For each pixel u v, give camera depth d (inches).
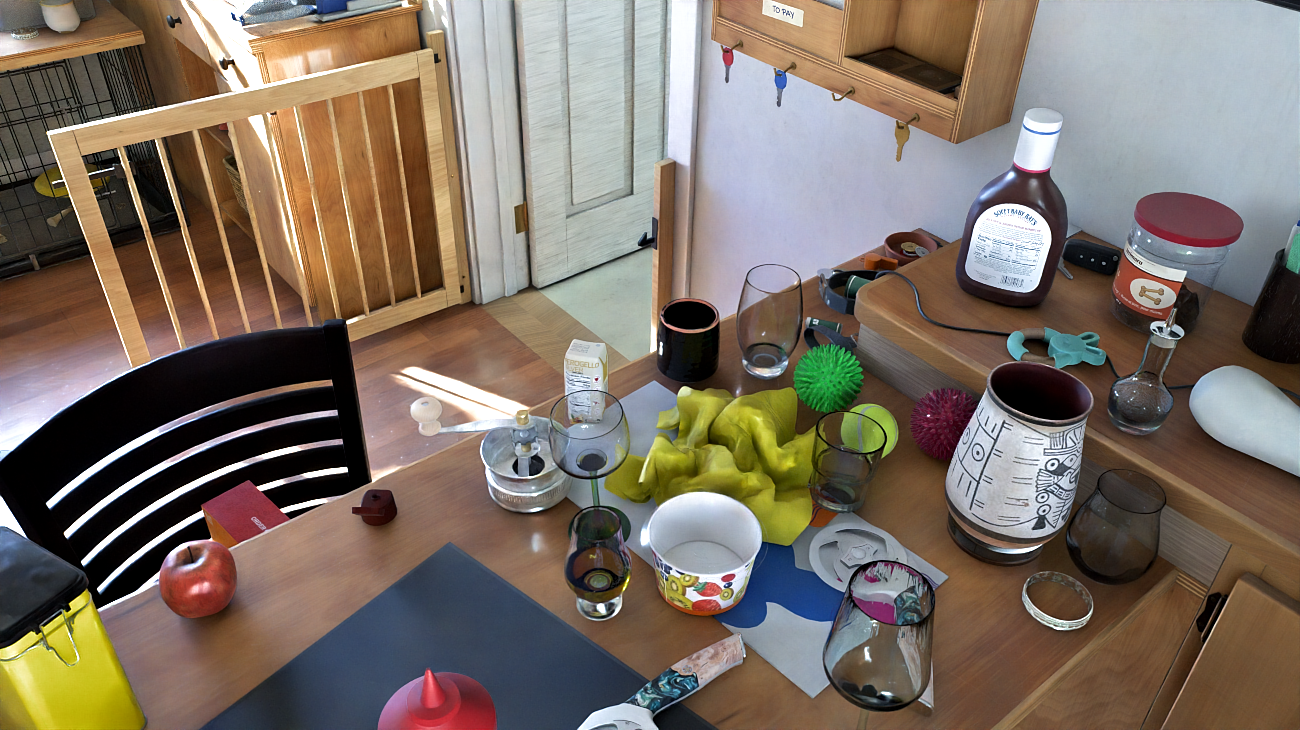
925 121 56.49
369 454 101.28
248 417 53.70
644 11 114.44
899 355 51.30
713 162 79.27
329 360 53.48
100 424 48.61
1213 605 42.51
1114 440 42.95
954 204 62.90
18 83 136.56
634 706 36.58
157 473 51.96
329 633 39.81
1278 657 40.33
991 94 55.29
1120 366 47.00
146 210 134.34
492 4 103.48
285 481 98.14
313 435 55.61
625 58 116.48
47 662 32.22
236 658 38.99
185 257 129.50
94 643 33.54
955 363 47.49
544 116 112.62
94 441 48.55
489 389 109.60
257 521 48.24
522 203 118.57
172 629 40.02
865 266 61.48
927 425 47.01
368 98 107.94
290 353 52.93
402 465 100.11
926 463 48.10
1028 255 48.54
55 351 113.73
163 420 51.02
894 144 64.81
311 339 52.85
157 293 123.03
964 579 42.57
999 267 49.46
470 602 41.08
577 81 113.48
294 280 117.06
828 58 60.44
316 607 40.92
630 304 122.79
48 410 105.87
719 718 37.22
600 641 39.80
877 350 52.39
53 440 46.73
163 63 128.70
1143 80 51.23
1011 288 49.84
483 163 112.51
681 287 87.69
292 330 52.60
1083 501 45.79
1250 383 41.10
